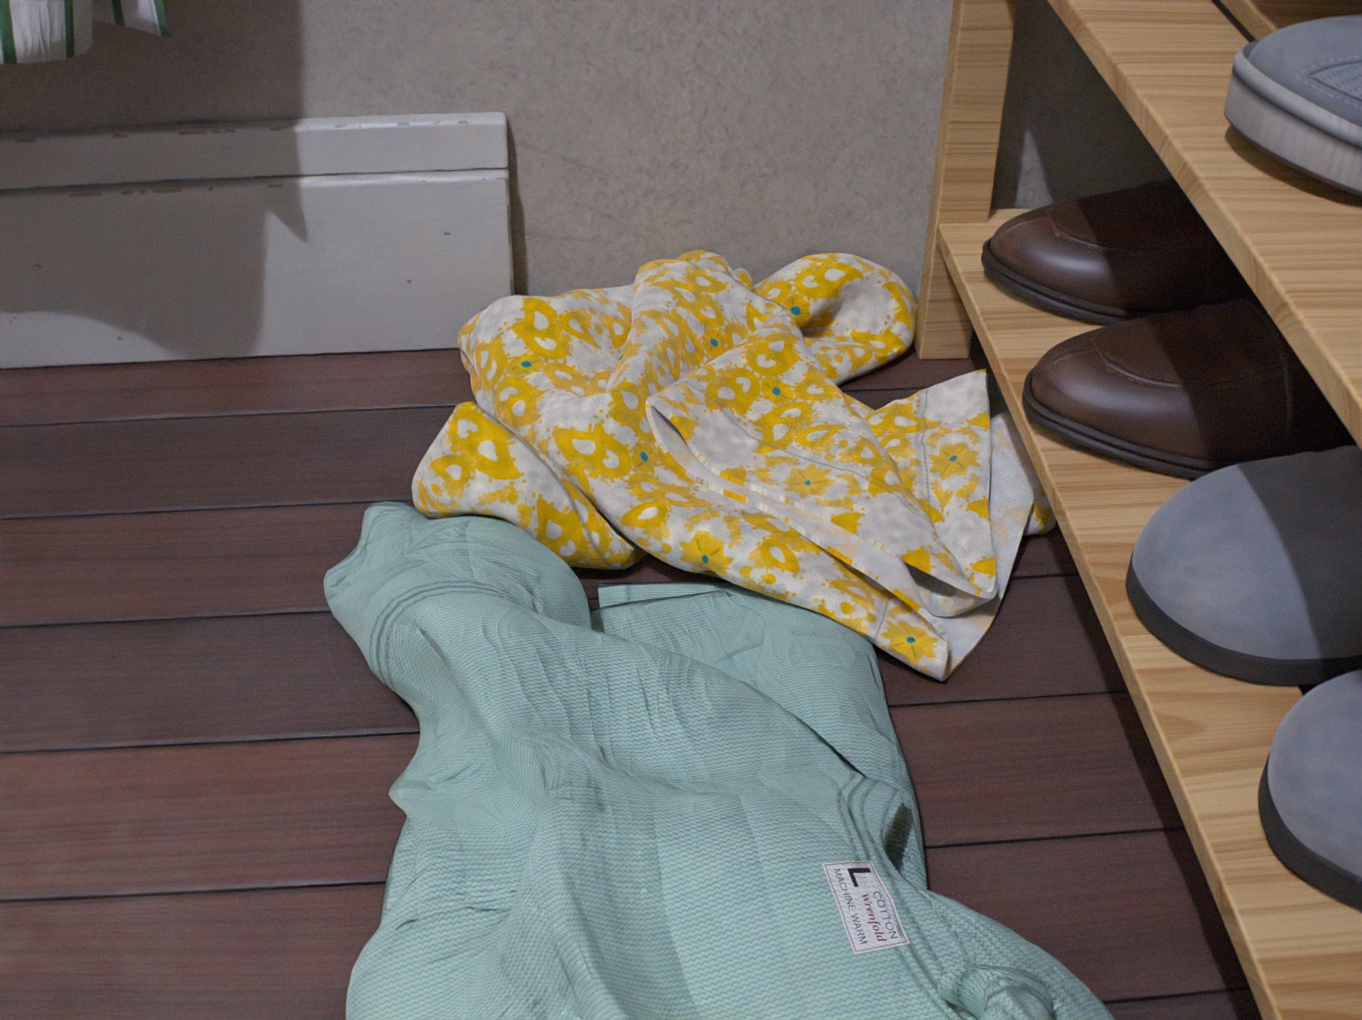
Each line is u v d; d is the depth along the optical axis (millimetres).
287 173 897
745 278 948
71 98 869
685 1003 550
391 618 683
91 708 741
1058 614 808
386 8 858
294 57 869
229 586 807
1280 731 576
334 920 656
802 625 754
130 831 687
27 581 806
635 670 660
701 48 891
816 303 950
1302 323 488
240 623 787
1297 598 624
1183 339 753
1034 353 820
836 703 695
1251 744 617
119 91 869
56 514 847
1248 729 623
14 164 875
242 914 656
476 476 771
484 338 878
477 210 916
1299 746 560
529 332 866
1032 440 766
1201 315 767
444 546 726
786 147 933
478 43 876
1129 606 676
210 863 676
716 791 615
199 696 749
